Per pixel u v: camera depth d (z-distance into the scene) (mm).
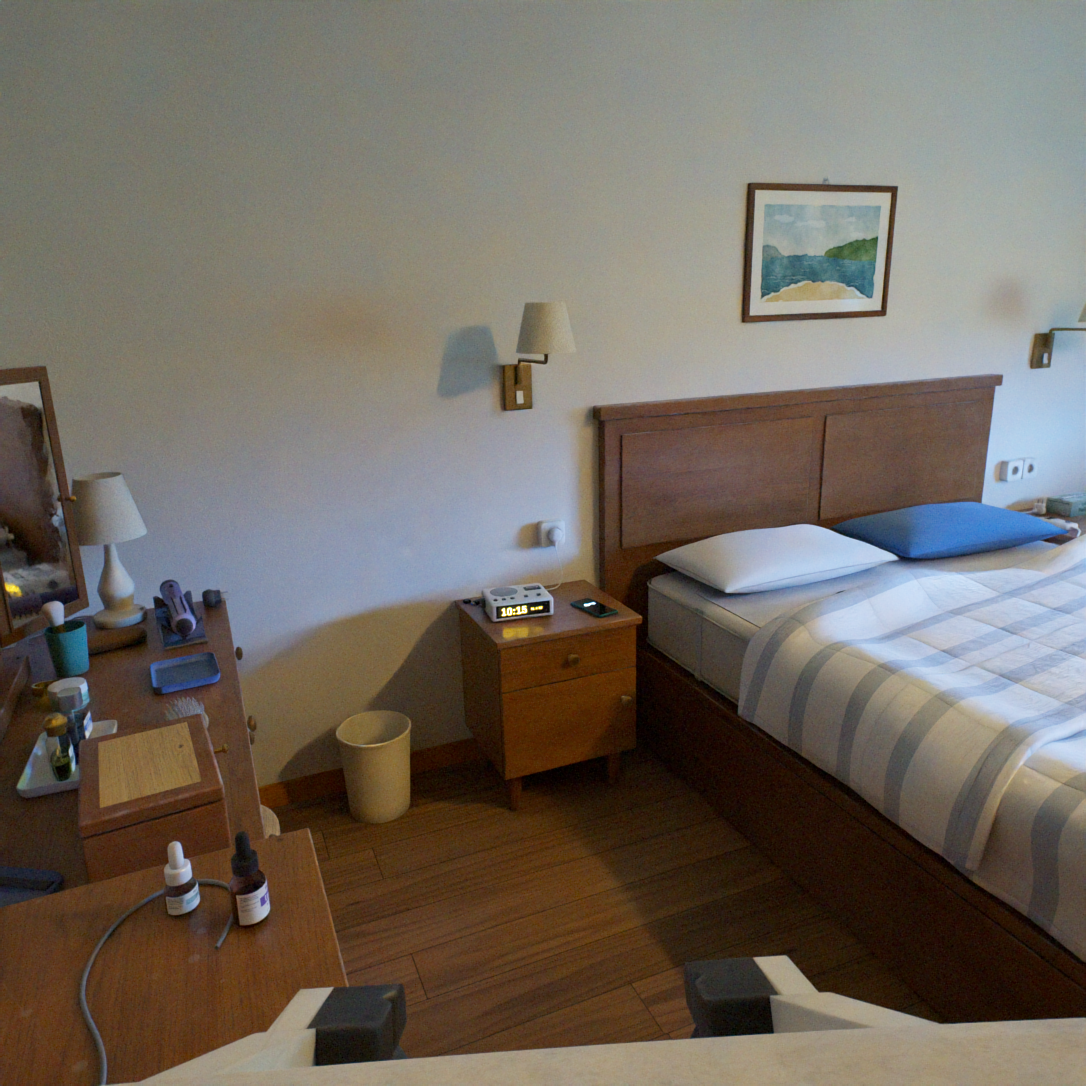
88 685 1691
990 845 1574
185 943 773
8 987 733
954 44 2914
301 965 742
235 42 2091
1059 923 1468
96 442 2172
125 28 2000
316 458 2396
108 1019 695
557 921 2071
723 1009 105
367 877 2250
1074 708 1715
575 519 2769
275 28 2117
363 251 2317
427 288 2407
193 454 2268
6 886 1085
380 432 2450
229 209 2167
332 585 2500
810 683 1946
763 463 2943
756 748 2257
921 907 1778
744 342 2865
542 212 2487
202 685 1670
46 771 1373
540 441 2655
